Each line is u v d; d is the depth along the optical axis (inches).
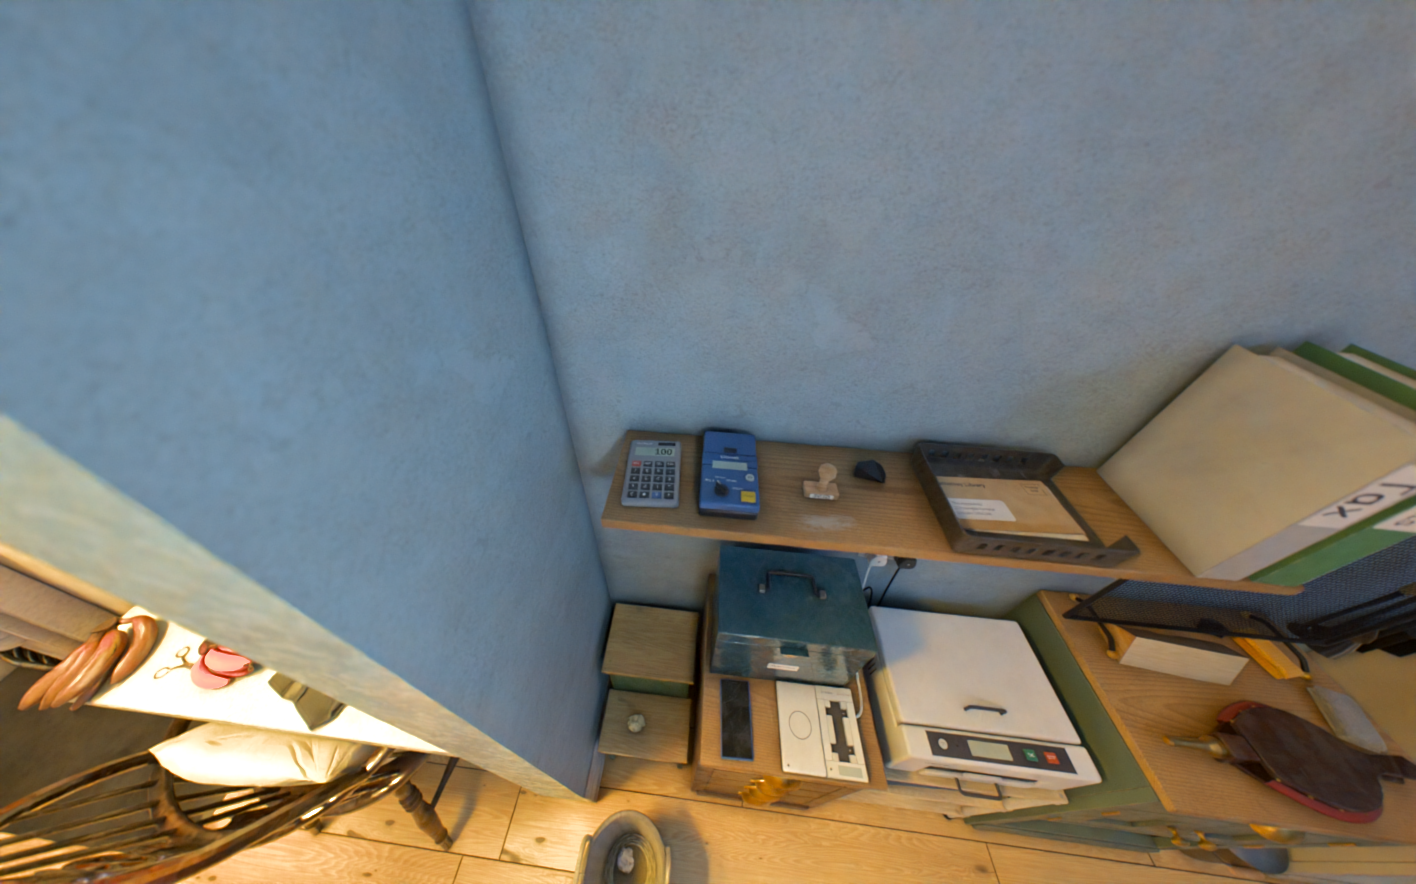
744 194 19.94
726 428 30.75
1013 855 47.45
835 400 27.89
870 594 42.52
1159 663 35.22
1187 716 32.95
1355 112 15.82
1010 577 40.51
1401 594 32.53
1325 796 28.02
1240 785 29.70
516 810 49.62
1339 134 16.29
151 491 8.05
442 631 17.86
